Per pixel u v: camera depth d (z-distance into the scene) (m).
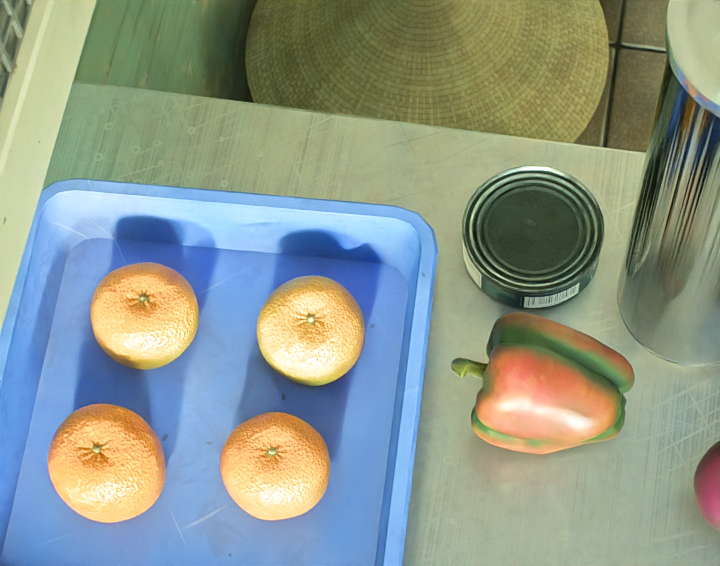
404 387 0.951
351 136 1.077
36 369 1.009
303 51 1.797
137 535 0.970
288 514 0.949
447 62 1.734
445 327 1.018
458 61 1.735
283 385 1.004
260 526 0.968
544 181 1.022
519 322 0.949
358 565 0.955
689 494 0.966
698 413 0.986
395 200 1.056
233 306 1.028
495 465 0.979
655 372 0.999
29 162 0.593
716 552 0.951
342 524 0.966
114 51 1.432
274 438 0.945
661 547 0.954
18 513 0.979
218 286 1.034
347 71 1.761
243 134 1.082
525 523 0.964
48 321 1.024
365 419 0.992
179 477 0.983
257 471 0.936
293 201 1.003
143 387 1.008
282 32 1.827
